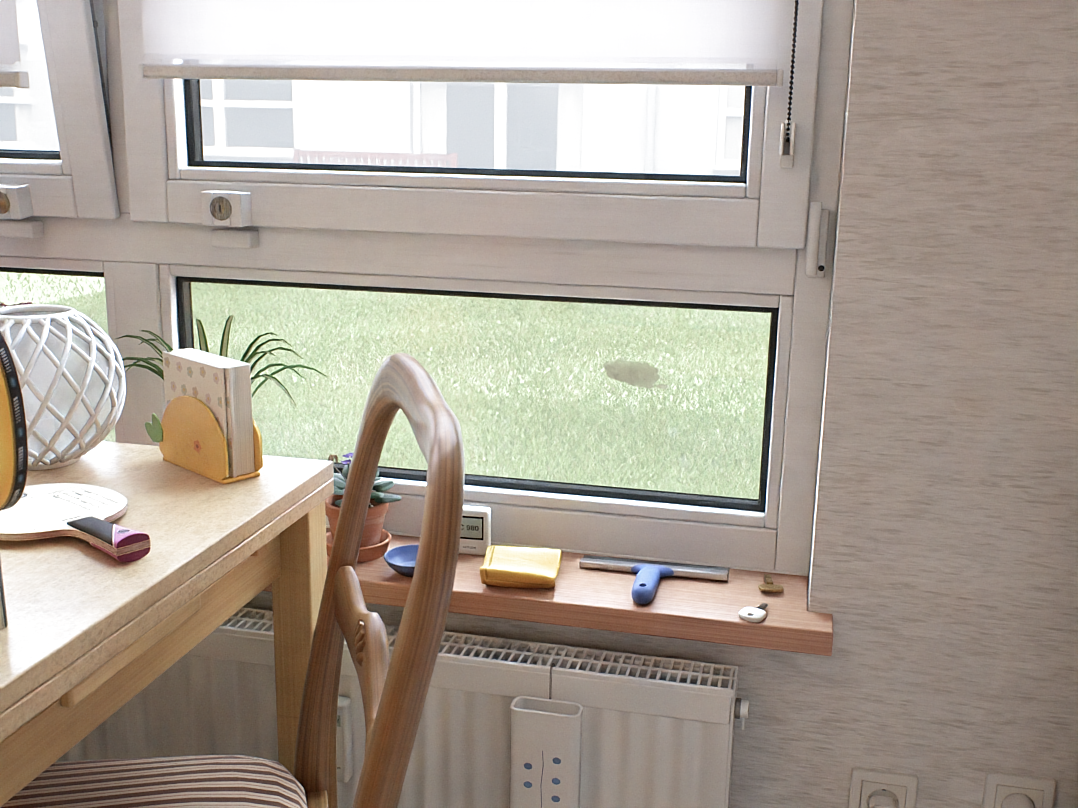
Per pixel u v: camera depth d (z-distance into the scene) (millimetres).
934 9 1266
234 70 1531
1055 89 1257
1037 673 1404
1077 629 1381
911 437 1375
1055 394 1327
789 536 1560
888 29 1281
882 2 1276
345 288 1652
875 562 1419
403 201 1556
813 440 1523
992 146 1284
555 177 1538
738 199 1458
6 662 851
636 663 1477
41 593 975
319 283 1640
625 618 1445
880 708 1459
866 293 1350
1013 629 1399
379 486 1587
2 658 857
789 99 1371
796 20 1375
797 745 1496
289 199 1592
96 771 1163
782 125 1373
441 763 1514
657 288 1527
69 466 1329
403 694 777
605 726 1442
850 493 1407
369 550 1574
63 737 960
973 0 1255
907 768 1469
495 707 1475
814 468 1531
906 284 1337
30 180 1668
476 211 1536
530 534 1645
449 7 1452
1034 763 1430
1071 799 1430
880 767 1477
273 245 1634
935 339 1344
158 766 1175
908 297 1340
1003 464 1358
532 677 1448
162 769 1167
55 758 952
